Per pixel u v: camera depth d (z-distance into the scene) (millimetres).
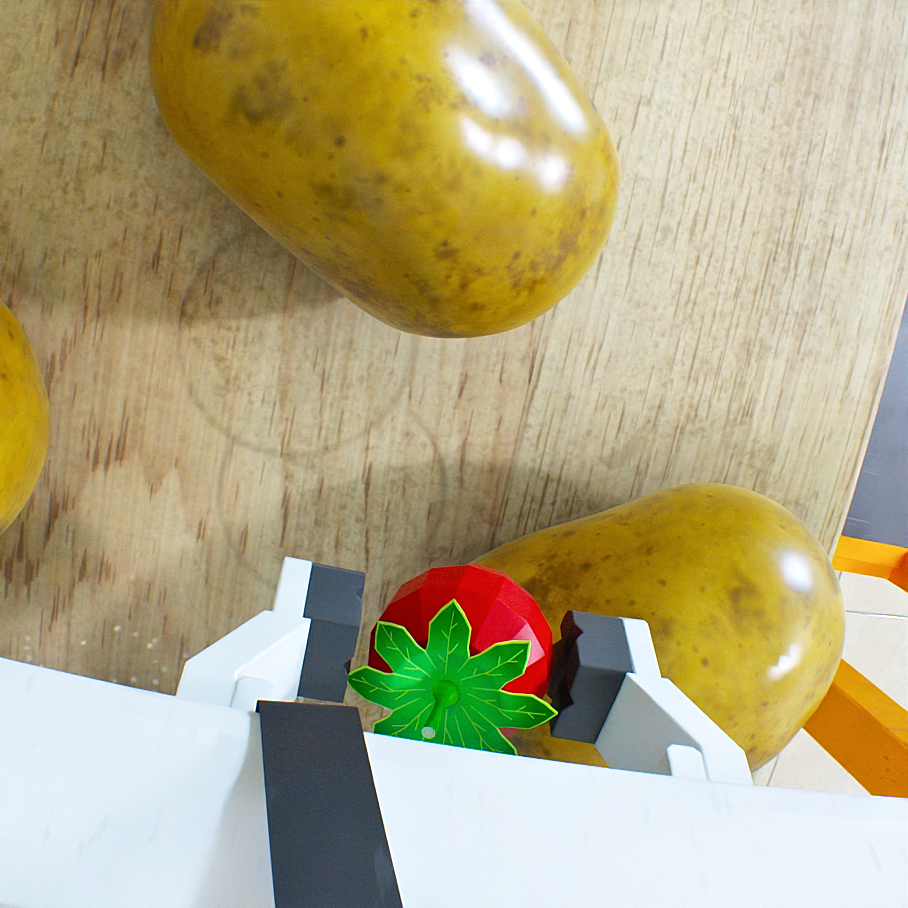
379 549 250
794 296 257
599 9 226
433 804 123
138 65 207
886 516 925
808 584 205
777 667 196
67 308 218
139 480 232
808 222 252
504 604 168
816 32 238
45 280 215
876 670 1389
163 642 244
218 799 116
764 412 264
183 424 231
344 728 130
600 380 251
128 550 236
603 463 257
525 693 168
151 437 230
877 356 267
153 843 108
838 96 244
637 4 227
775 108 242
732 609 198
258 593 246
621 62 230
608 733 173
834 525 279
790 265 254
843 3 238
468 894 113
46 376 220
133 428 228
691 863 123
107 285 218
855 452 274
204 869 107
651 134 237
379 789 123
